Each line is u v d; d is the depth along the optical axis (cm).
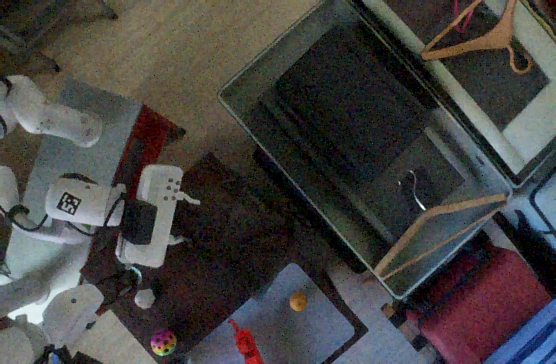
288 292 91.9
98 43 161.9
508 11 81.5
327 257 158.1
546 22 84.3
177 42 161.8
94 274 92.3
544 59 82.2
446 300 93.1
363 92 78.4
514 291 86.1
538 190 85.6
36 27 139.7
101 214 56.0
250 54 161.6
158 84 161.0
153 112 121.4
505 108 86.6
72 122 94.2
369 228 93.0
